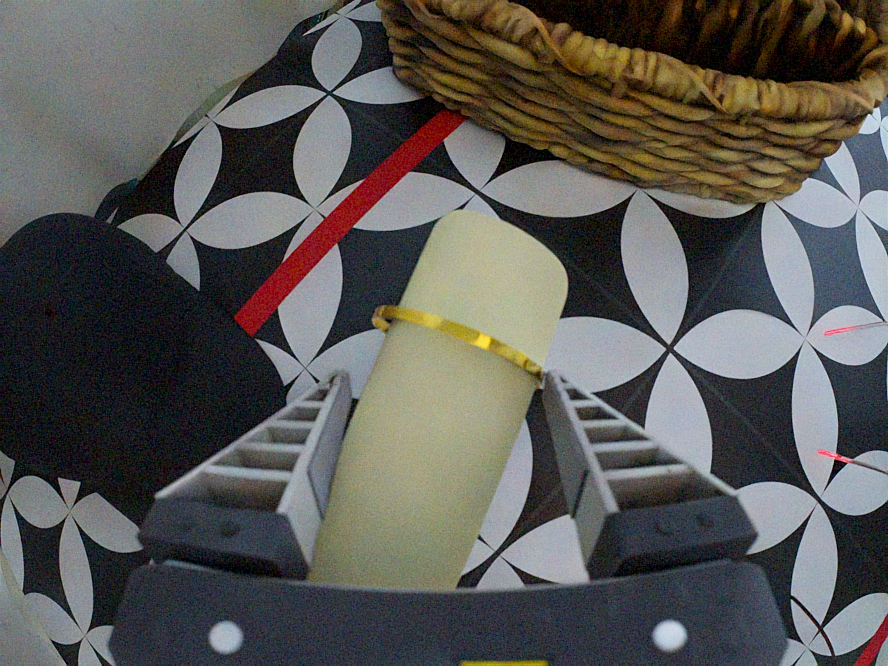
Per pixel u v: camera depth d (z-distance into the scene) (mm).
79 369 184
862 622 192
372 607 65
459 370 134
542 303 149
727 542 76
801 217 271
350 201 301
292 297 287
